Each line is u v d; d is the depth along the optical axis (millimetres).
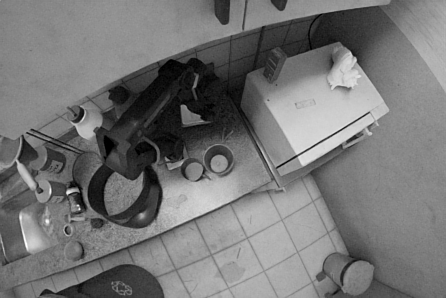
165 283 1401
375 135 847
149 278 1322
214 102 863
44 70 169
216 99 867
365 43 682
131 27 189
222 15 205
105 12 156
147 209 702
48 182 635
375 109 631
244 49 848
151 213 694
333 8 298
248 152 810
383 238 1006
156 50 239
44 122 616
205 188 767
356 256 1386
